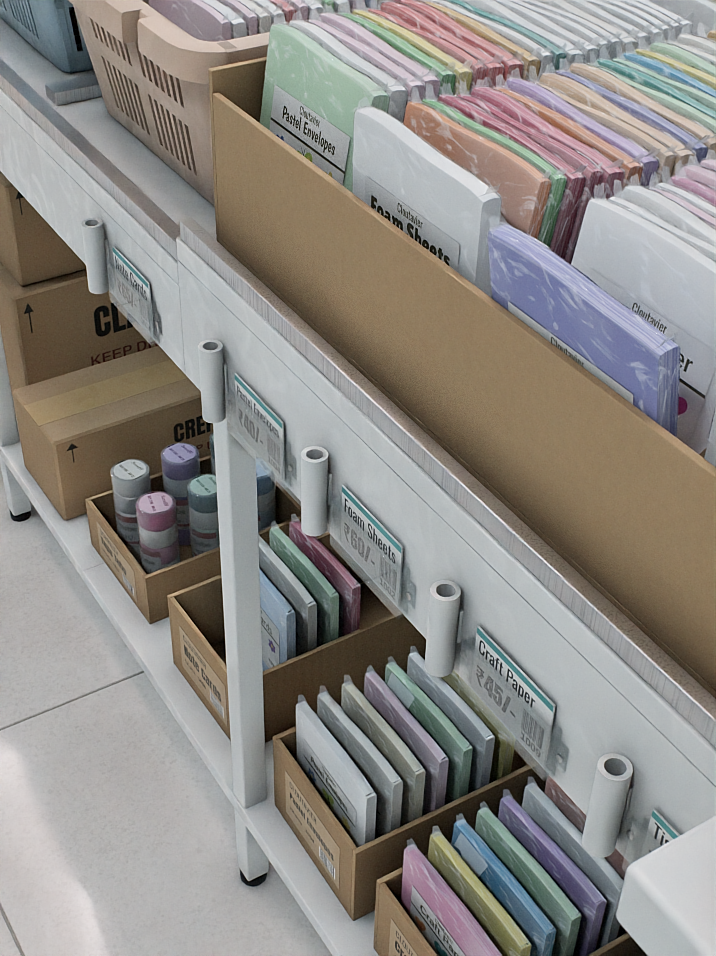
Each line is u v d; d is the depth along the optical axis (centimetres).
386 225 73.0
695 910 38.6
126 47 103.0
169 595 138.2
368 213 74.2
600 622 63.3
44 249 167.5
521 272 63.4
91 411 160.0
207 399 94.3
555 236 71.1
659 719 61.3
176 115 99.6
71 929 133.3
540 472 67.4
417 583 78.5
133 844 141.4
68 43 120.3
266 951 131.8
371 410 77.0
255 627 115.3
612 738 65.3
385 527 79.8
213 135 88.7
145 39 91.8
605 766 64.7
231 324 90.5
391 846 116.1
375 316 77.2
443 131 74.4
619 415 60.3
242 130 84.6
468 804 119.1
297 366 83.4
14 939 132.4
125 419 159.1
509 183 70.6
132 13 93.5
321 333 84.0
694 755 59.8
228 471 103.6
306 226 81.2
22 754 150.6
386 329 76.6
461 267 70.5
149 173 107.1
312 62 81.9
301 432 86.1
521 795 123.2
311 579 133.9
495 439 70.1
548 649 67.9
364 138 75.0
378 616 150.0
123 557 149.0
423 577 77.5
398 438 75.2
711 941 37.8
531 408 66.3
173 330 100.6
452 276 68.8
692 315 62.9
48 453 158.0
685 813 61.9
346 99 79.6
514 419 68.0
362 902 118.8
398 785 113.5
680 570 60.1
